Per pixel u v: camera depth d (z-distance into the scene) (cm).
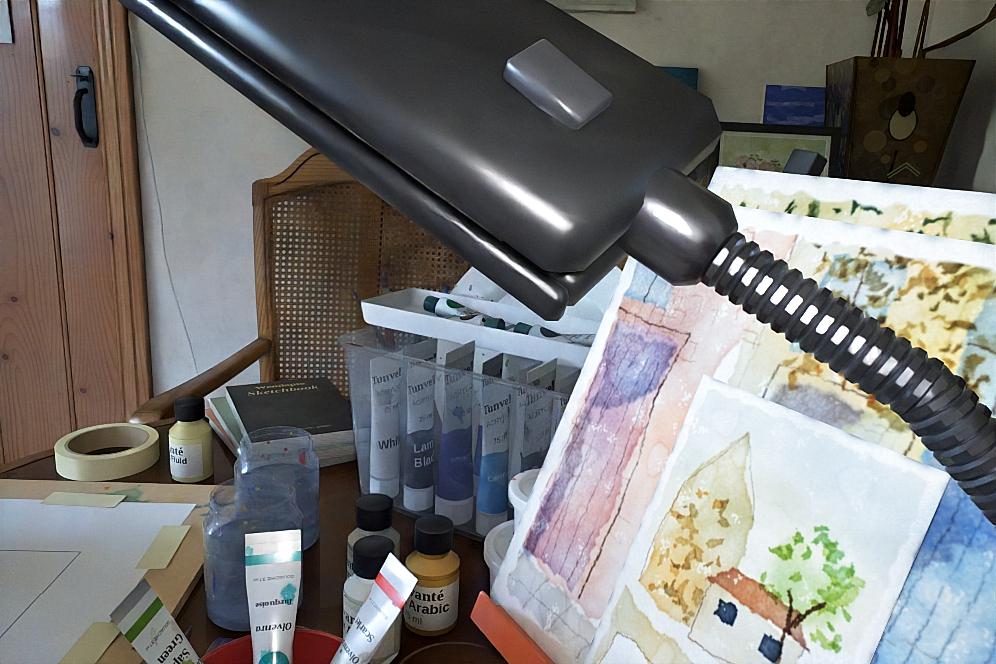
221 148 168.4
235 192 170.8
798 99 163.1
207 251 174.1
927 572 34.1
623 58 18.9
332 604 62.5
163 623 45.8
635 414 50.1
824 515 38.4
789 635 38.0
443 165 16.4
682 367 48.2
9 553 65.6
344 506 78.1
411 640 58.7
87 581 62.3
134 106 166.2
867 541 36.4
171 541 68.3
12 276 186.9
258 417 89.6
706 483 44.2
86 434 86.7
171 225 172.7
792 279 16.3
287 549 51.7
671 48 162.7
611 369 53.0
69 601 59.7
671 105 18.0
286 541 51.8
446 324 75.8
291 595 50.8
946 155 153.2
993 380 34.3
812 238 43.6
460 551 71.1
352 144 18.3
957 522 33.8
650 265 17.4
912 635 33.9
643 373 50.6
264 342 162.5
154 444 84.9
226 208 171.6
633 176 16.6
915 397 15.4
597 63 18.6
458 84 17.3
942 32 157.3
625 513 48.3
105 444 88.4
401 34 18.1
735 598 40.8
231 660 49.7
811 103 163.2
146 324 177.0
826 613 36.9
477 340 74.5
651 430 48.6
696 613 42.3
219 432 92.8
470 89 17.3
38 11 172.1
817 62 163.3
